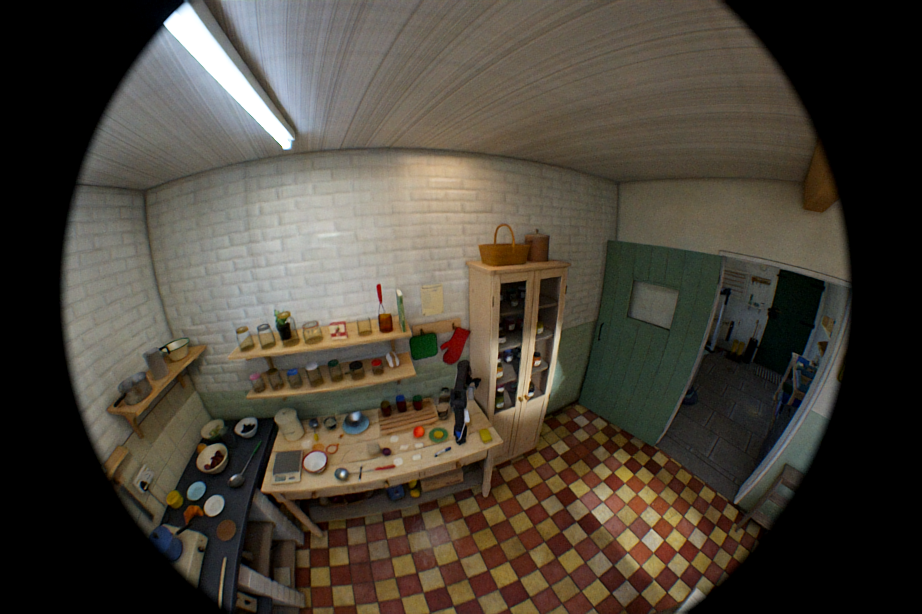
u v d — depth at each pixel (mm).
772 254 757
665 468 1389
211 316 1035
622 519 1097
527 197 1611
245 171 939
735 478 915
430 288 1523
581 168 1619
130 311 589
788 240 627
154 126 299
